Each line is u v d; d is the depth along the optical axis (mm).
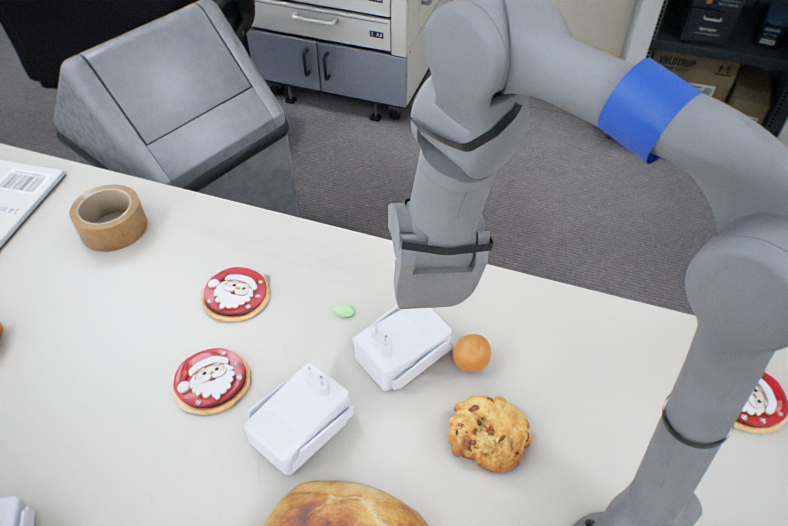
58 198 1066
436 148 515
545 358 858
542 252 2003
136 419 796
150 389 824
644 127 352
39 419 795
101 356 858
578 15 2612
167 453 766
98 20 1607
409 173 2255
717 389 409
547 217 2108
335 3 2141
